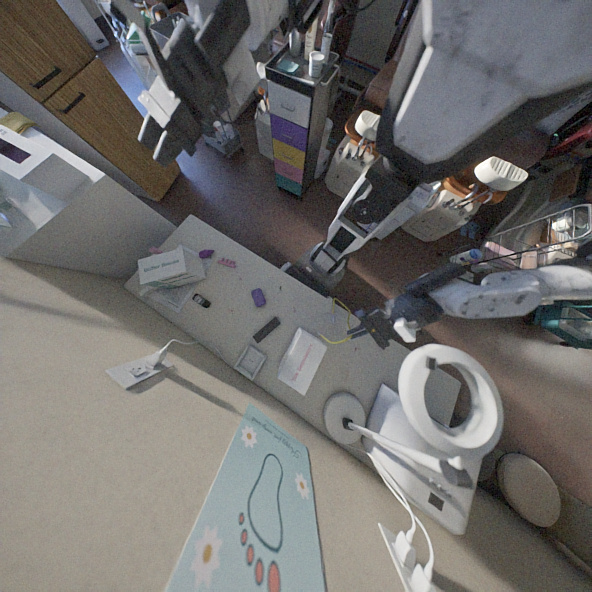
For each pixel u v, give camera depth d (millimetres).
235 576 166
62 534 135
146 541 155
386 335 324
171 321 561
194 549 167
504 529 634
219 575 161
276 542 208
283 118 920
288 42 806
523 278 220
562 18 113
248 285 603
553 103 151
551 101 149
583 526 724
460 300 233
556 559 666
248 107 1840
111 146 1032
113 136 1026
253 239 1417
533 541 694
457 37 143
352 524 291
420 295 279
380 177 317
